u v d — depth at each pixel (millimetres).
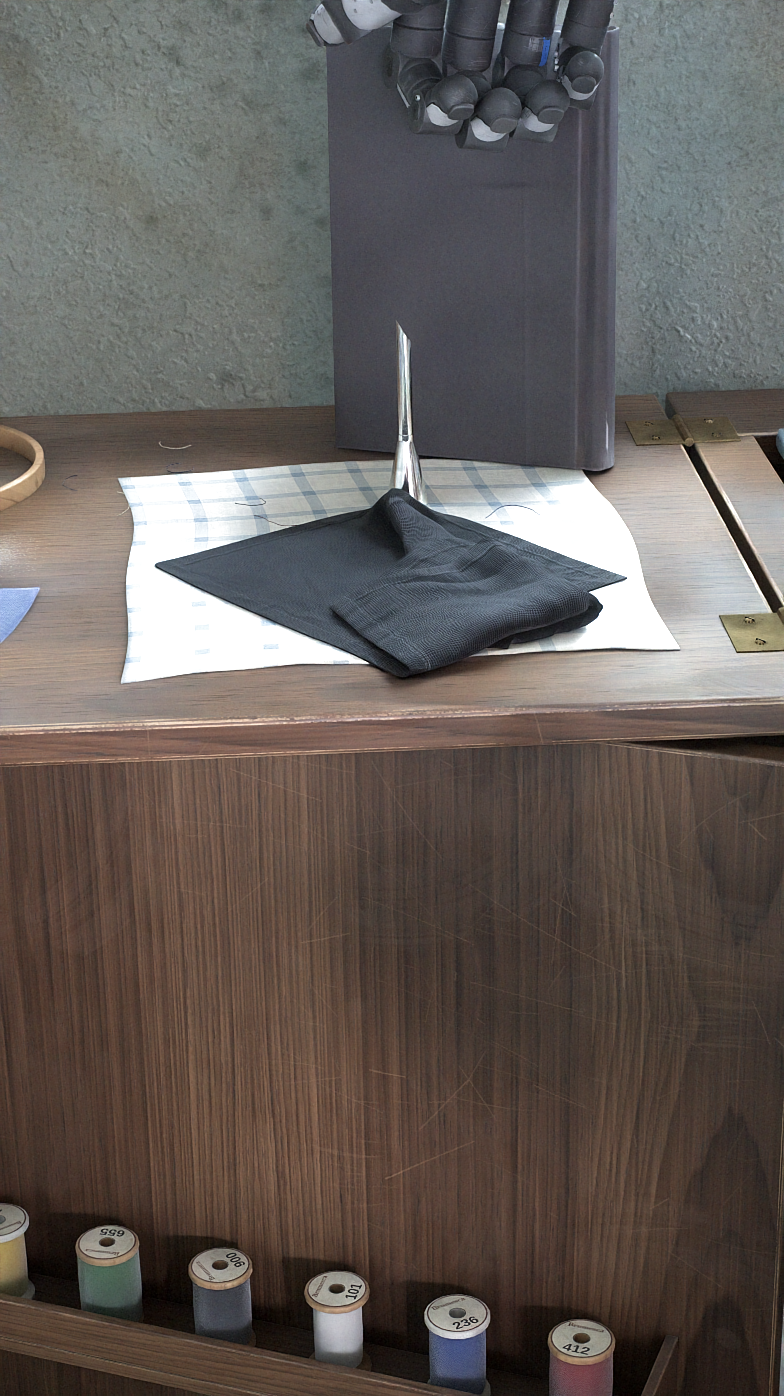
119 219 1478
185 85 1450
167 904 1194
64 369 1511
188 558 1228
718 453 1367
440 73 1221
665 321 1520
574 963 1131
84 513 1298
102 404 1520
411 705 1063
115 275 1491
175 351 1510
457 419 1356
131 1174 1263
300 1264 1248
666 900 1103
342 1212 1227
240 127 1461
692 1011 1119
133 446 1401
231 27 1439
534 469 1347
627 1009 1130
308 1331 1261
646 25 1452
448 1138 1190
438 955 1153
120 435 1421
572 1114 1161
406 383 1272
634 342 1523
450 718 1058
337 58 1312
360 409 1375
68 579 1210
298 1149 1222
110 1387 1322
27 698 1078
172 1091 1235
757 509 1282
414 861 1139
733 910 1094
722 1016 1115
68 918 1217
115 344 1506
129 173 1468
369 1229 1226
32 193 1469
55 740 1052
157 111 1455
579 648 1113
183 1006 1213
